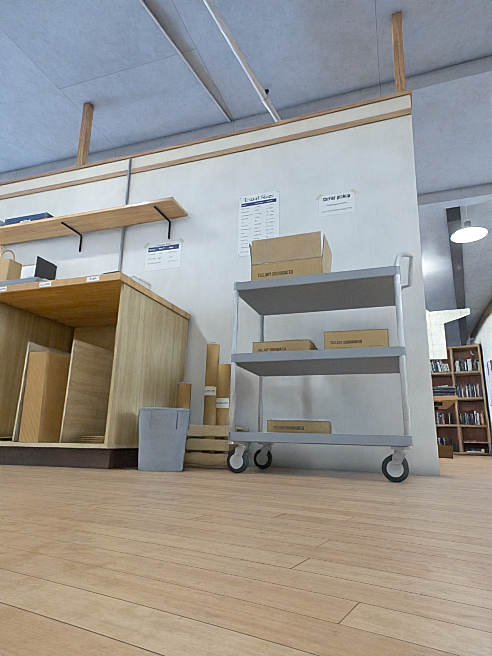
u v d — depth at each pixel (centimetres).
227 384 230.4
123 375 208.6
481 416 922.4
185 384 237.9
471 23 292.5
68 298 239.9
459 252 568.2
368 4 280.6
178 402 236.2
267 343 205.3
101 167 337.5
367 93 341.1
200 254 287.1
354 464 223.3
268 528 69.9
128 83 344.9
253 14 288.0
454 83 322.4
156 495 107.3
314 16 288.5
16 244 347.9
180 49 314.2
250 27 296.7
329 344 194.6
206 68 328.9
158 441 188.7
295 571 47.2
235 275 274.3
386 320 235.8
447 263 663.6
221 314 270.8
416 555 56.1
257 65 325.2
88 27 301.0
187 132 393.8
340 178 266.2
